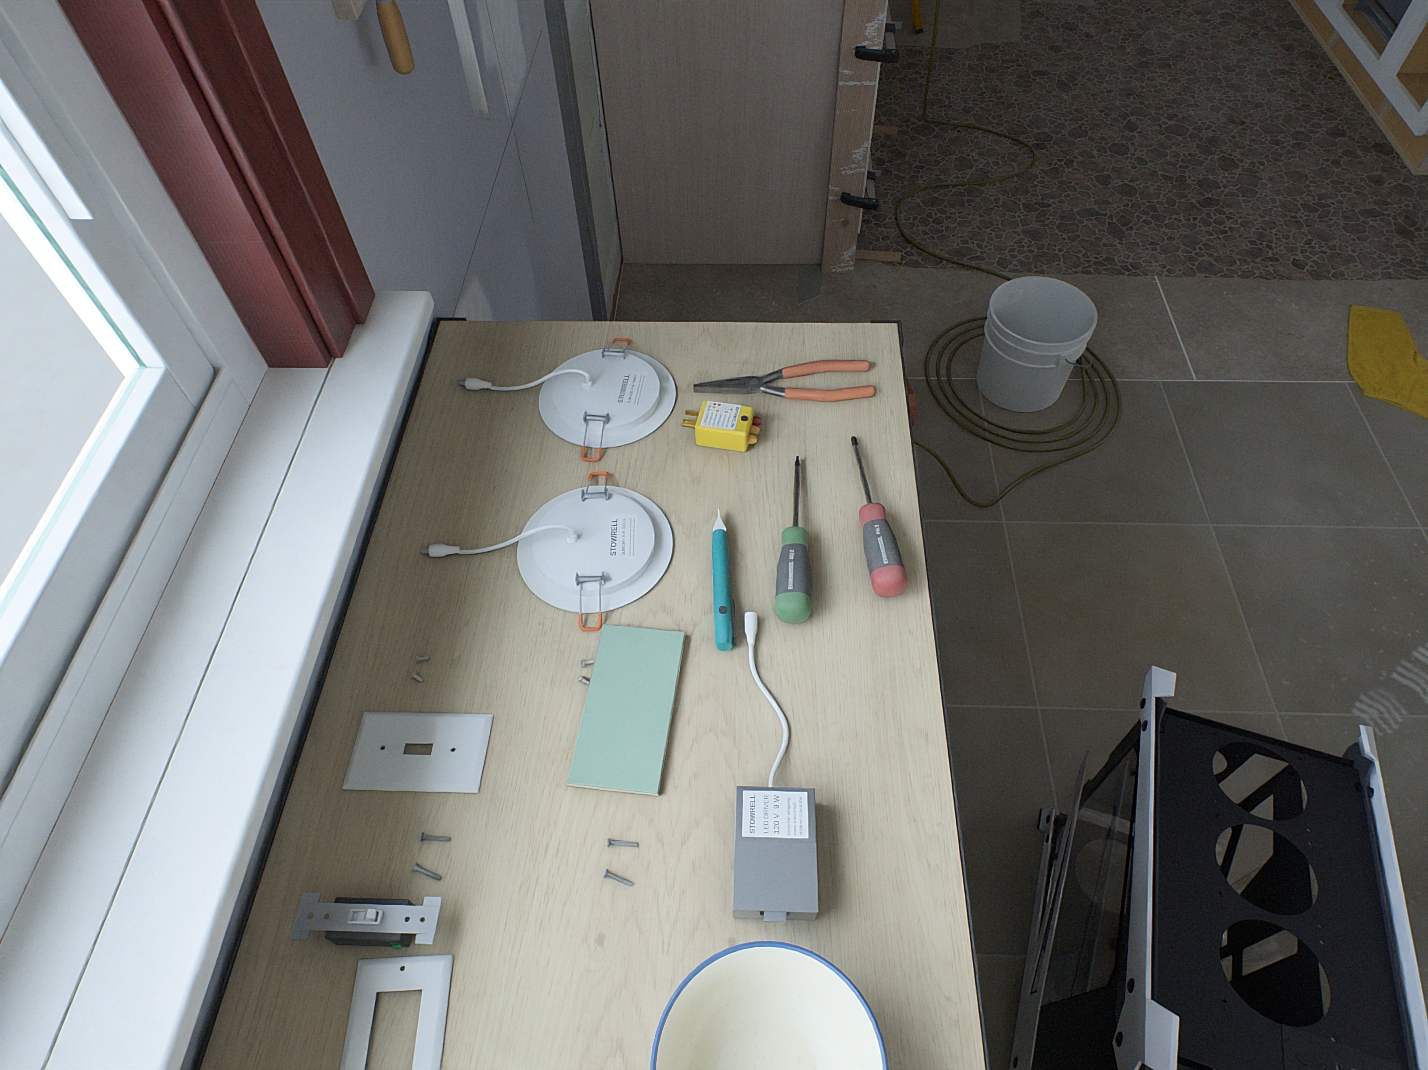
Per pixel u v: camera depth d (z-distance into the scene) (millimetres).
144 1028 509
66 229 595
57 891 554
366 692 798
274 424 781
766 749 758
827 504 909
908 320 2431
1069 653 1834
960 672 1815
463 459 955
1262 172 2788
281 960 670
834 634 821
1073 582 1933
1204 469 2107
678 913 683
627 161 2338
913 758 751
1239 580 1927
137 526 663
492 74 1309
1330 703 1758
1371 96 2961
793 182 2369
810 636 821
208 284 730
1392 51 2757
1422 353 2313
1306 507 2036
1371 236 2593
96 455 641
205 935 538
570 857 710
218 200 681
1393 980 969
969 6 3468
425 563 878
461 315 1188
